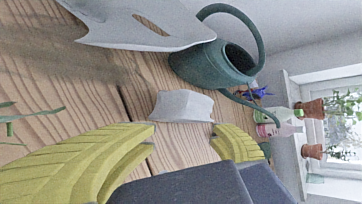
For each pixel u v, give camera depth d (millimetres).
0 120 82
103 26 134
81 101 127
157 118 152
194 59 179
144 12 154
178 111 163
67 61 122
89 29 126
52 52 116
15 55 102
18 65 103
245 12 259
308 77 474
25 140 102
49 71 114
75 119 123
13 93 100
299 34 348
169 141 191
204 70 190
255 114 387
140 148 93
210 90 264
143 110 168
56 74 116
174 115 159
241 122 343
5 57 99
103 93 140
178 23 178
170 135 193
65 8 121
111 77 146
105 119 139
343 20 306
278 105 489
